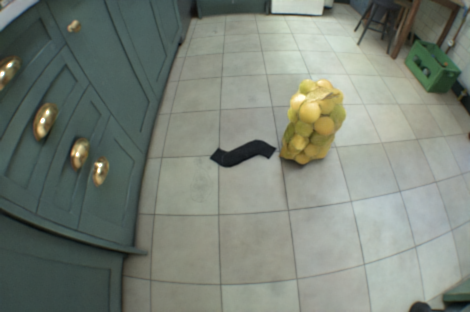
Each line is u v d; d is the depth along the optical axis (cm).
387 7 128.7
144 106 89.2
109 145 59.6
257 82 133.1
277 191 91.5
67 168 39.9
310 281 68.3
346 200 87.8
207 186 93.0
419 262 66.4
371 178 93.5
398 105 122.8
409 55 144.7
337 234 79.1
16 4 17.0
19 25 21.2
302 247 76.8
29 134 28.2
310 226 81.9
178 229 81.1
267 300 64.5
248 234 80.6
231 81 134.0
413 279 62.3
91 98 50.4
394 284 62.8
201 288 67.0
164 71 113.3
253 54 152.2
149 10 88.2
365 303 60.1
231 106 121.1
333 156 101.4
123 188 66.6
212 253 75.7
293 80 134.4
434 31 143.8
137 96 82.3
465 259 60.9
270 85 131.4
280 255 75.2
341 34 176.6
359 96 126.7
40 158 30.5
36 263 26.8
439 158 97.9
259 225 82.8
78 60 43.1
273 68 141.8
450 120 115.9
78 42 42.0
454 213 77.2
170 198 89.2
